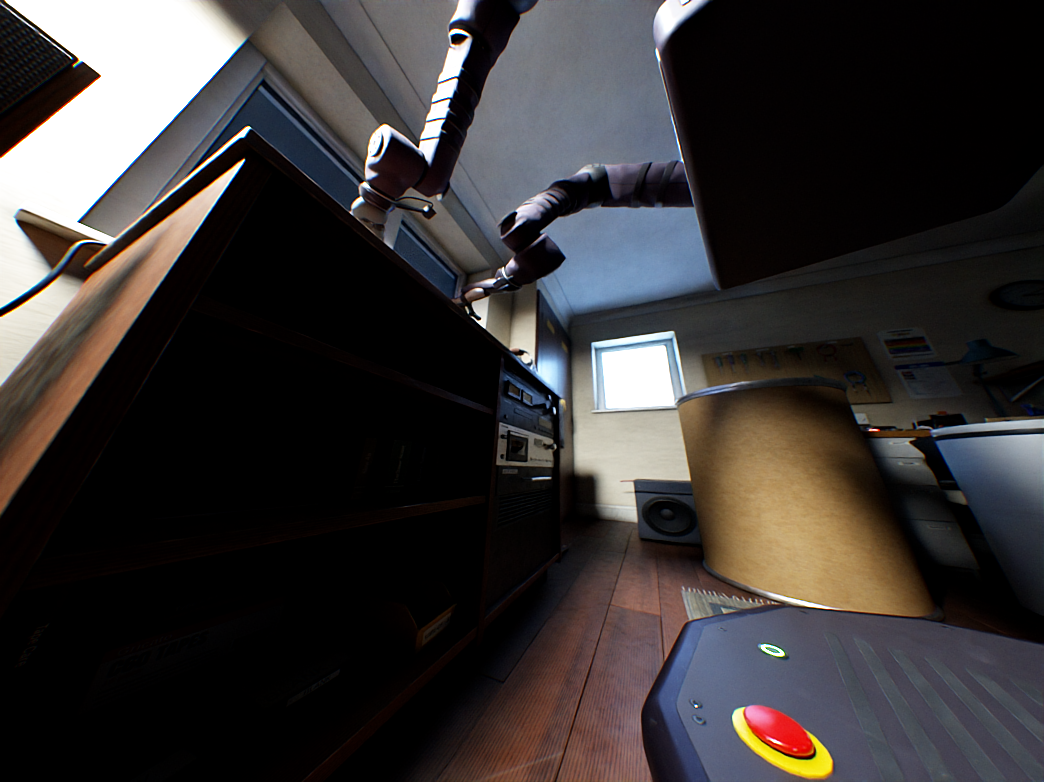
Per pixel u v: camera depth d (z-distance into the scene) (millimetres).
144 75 534
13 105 221
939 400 1667
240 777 248
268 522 262
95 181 470
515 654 563
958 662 262
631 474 2171
